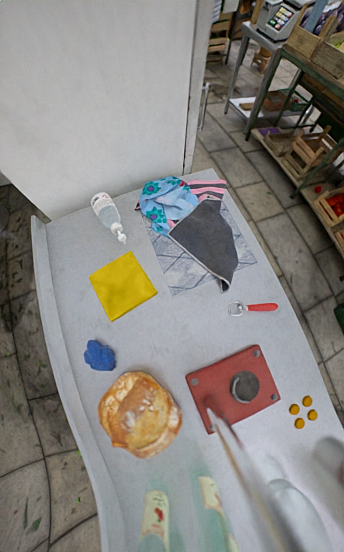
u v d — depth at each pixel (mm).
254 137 1882
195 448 350
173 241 504
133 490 317
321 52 883
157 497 277
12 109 258
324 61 883
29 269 1415
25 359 1194
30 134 312
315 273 1381
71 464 968
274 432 355
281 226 1513
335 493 311
